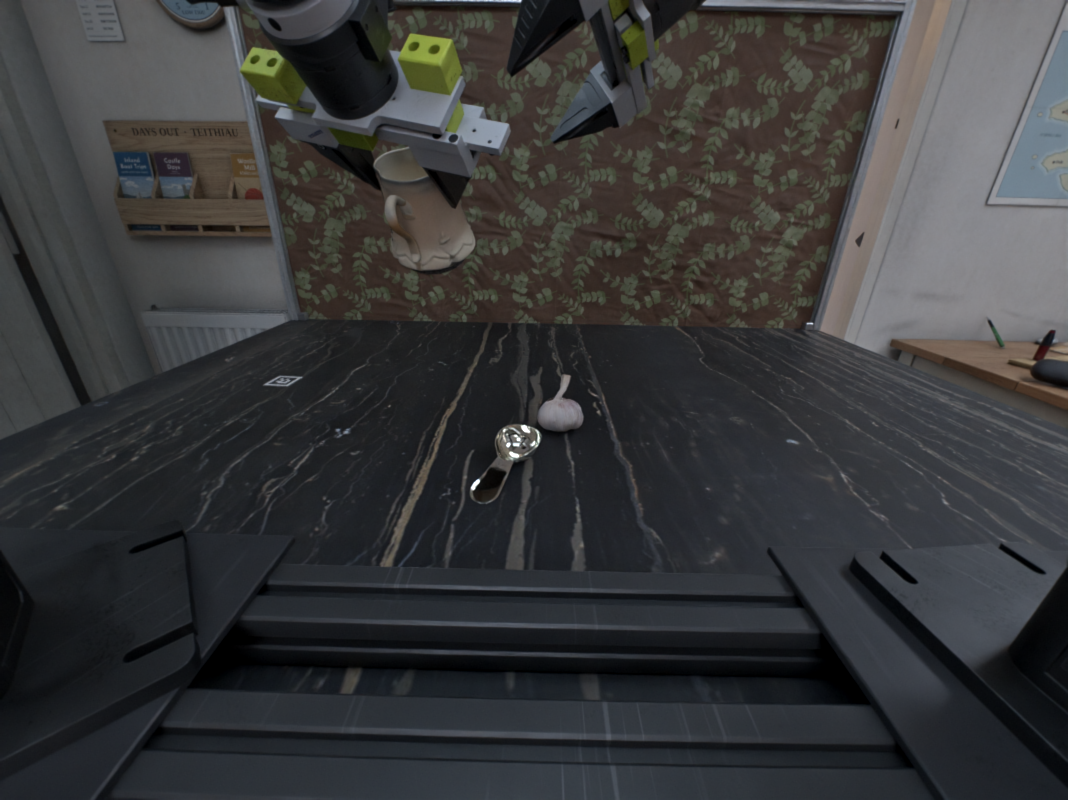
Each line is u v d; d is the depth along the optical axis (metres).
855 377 0.711
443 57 0.238
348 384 0.642
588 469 0.434
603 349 0.841
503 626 0.222
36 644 0.189
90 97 1.101
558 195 0.927
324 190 0.929
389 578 0.249
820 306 0.999
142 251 1.261
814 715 0.182
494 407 0.573
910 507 0.383
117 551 0.243
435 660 0.234
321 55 0.221
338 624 0.223
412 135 0.267
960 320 1.317
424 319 1.044
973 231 1.211
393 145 0.892
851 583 0.243
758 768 0.164
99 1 1.016
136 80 1.085
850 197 0.904
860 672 0.194
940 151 1.130
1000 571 0.240
